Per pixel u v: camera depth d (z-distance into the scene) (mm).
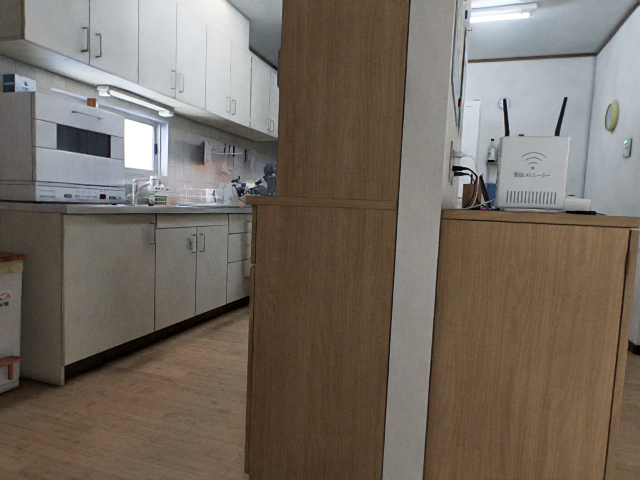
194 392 2111
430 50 1122
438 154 1133
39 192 2132
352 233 1218
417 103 1140
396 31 1145
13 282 2010
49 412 1856
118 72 2595
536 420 1122
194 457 1576
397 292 1190
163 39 2947
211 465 1533
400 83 1151
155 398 2029
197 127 3979
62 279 2074
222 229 3394
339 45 1194
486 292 1139
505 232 1115
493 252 1127
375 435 1237
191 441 1680
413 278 1174
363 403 1242
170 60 3029
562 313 1087
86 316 2209
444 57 1112
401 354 1198
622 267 1040
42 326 2131
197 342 2859
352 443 1260
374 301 1212
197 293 3130
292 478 1328
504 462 1153
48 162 2167
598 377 1071
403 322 1191
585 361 1078
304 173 1251
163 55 2958
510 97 4795
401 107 1154
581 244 1063
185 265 2971
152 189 3034
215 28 3575
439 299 1177
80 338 2183
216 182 4343
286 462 1331
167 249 2778
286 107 1254
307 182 1250
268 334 1321
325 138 1224
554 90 4658
